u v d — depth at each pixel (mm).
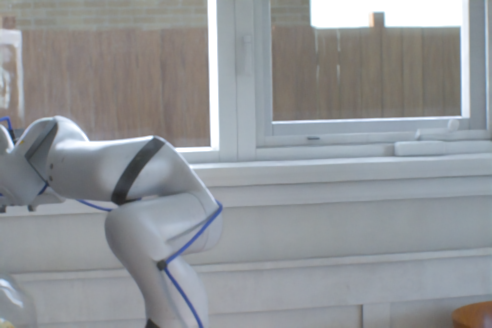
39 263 2113
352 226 2231
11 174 1649
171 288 1356
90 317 2129
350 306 2242
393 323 2263
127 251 1362
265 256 2200
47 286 2108
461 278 2275
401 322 2267
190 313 1368
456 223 2276
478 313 2182
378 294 2241
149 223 1376
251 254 2194
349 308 2242
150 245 1351
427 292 2262
